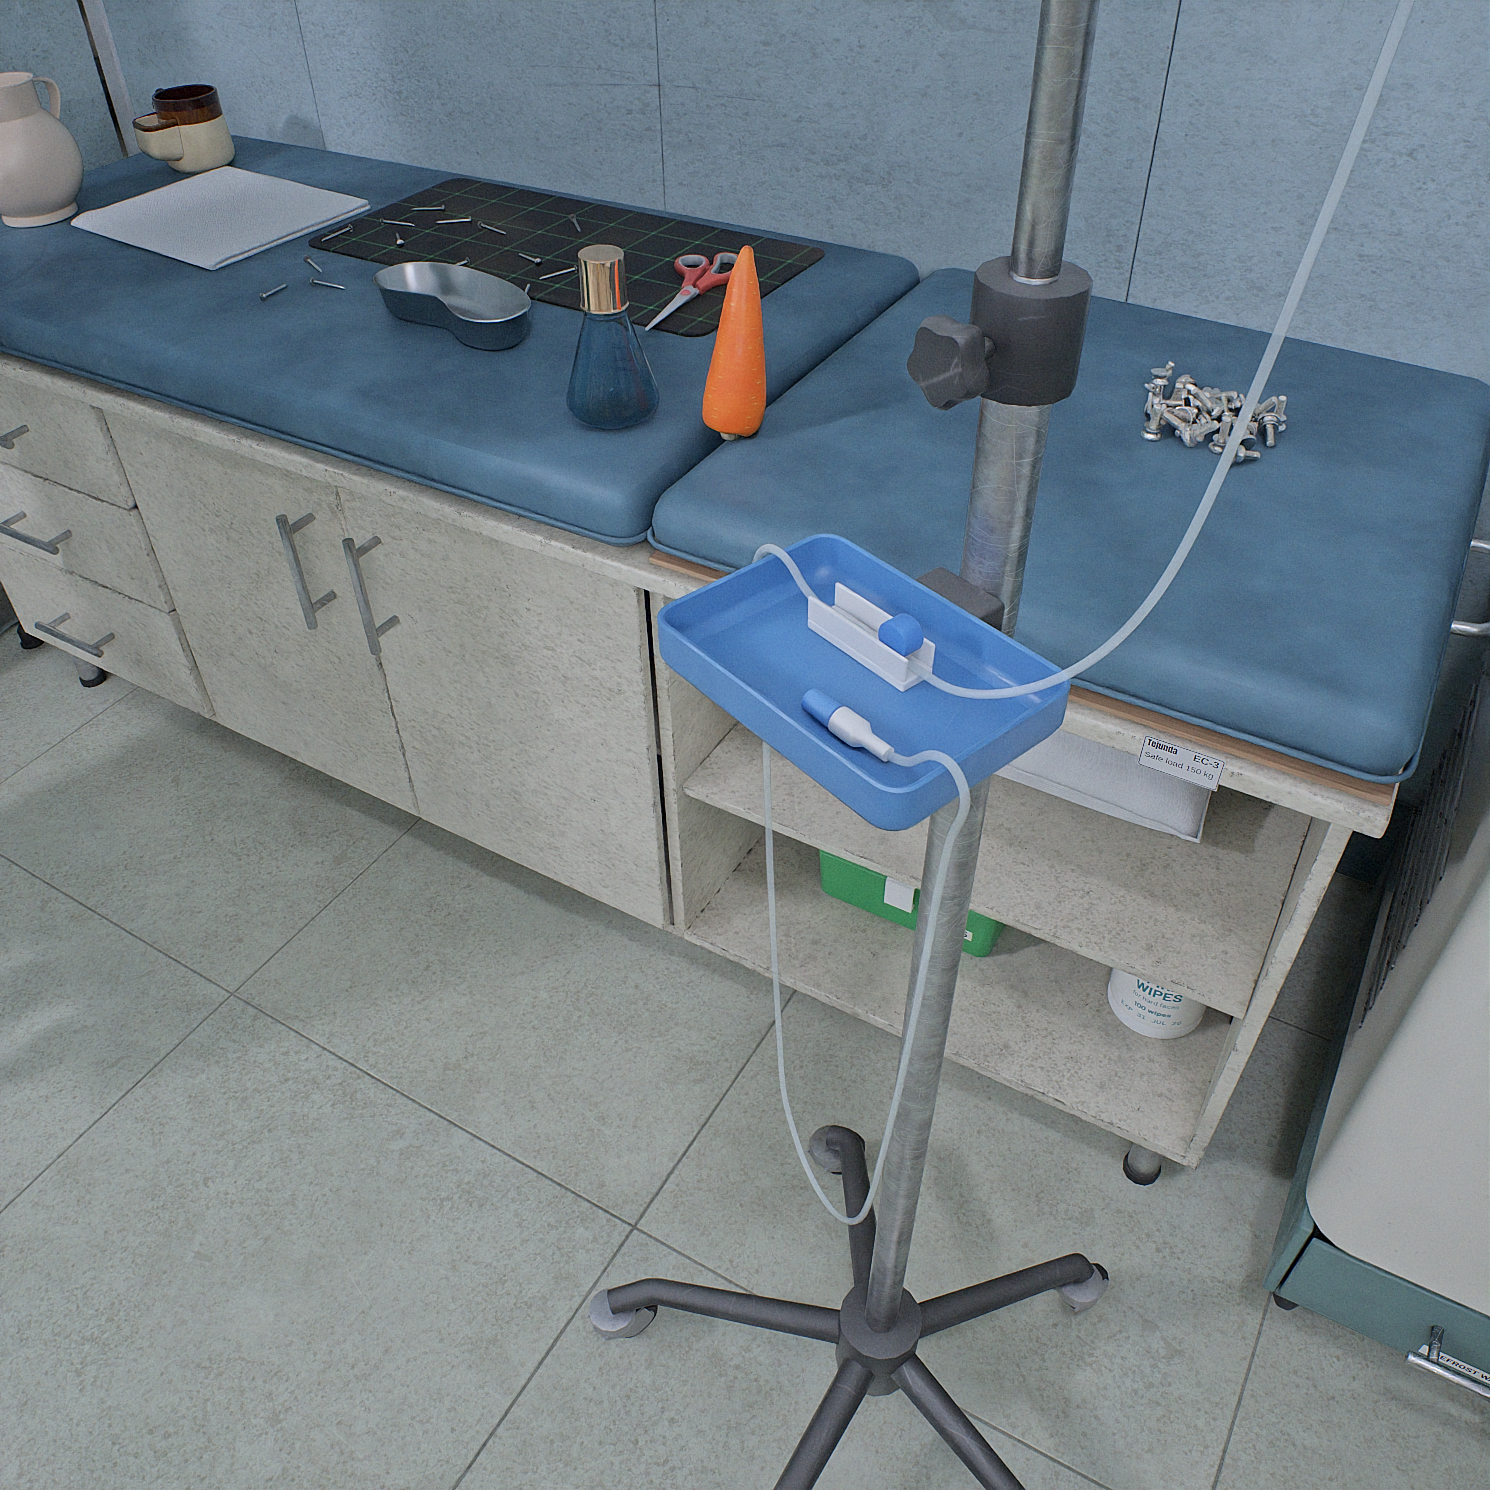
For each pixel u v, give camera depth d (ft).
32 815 5.762
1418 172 3.731
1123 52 3.959
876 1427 3.743
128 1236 4.213
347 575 4.380
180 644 5.362
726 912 4.791
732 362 3.438
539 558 3.795
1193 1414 3.751
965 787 1.551
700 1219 4.259
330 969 5.079
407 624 4.368
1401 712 2.686
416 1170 4.403
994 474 1.653
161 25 6.006
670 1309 4.026
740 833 4.884
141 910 5.321
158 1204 4.303
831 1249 4.173
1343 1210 3.296
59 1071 4.712
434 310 4.153
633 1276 4.111
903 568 3.116
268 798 5.833
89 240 4.954
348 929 5.236
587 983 5.017
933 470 3.452
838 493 3.363
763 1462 3.673
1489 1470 3.596
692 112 4.865
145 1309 4.022
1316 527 3.222
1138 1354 3.893
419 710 4.663
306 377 3.946
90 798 5.844
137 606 5.355
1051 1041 4.334
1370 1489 3.572
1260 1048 4.743
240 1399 3.810
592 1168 4.406
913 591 1.791
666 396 3.804
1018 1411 3.771
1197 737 2.922
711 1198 4.317
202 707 5.607
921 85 4.354
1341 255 3.985
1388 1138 3.054
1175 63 3.900
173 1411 3.780
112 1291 4.066
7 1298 4.043
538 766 4.474
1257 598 2.985
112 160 6.609
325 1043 4.809
